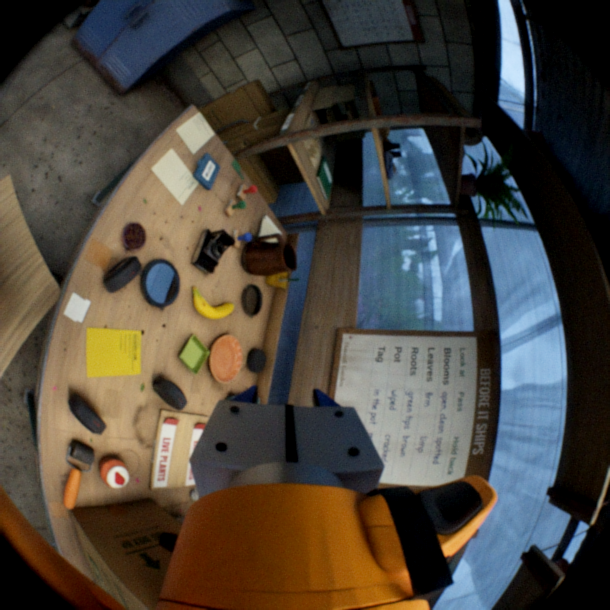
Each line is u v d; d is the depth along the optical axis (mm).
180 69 971
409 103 1153
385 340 869
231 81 1149
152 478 436
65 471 226
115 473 307
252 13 609
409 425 719
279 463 88
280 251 792
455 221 963
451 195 882
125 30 319
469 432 621
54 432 236
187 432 584
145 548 217
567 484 244
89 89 544
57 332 284
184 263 614
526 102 588
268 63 1015
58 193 657
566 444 344
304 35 790
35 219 561
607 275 279
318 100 985
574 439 311
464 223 918
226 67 1026
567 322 487
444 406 696
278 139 745
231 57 947
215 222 720
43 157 487
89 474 281
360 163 1305
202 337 686
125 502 341
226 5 386
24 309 271
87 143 723
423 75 689
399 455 688
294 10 600
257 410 143
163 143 476
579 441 281
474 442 598
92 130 717
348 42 802
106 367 389
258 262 820
